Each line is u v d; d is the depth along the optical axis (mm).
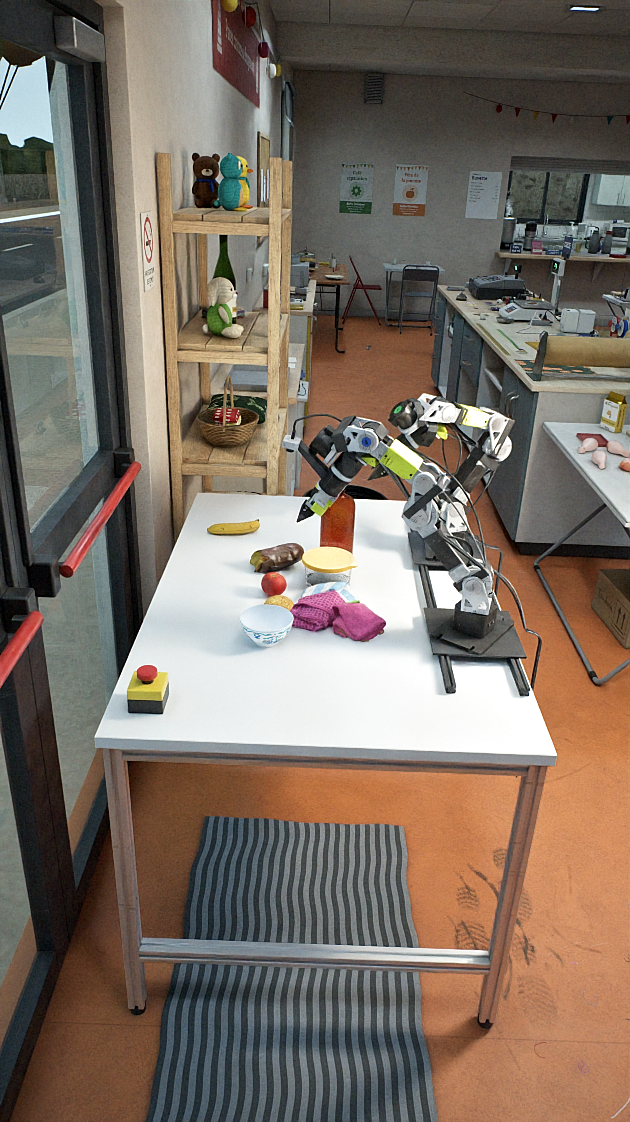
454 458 5631
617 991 1957
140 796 2499
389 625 1906
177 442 2662
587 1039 1845
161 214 2359
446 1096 1718
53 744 1816
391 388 7411
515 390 4213
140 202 2148
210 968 1965
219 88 3549
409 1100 1701
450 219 10551
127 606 2487
